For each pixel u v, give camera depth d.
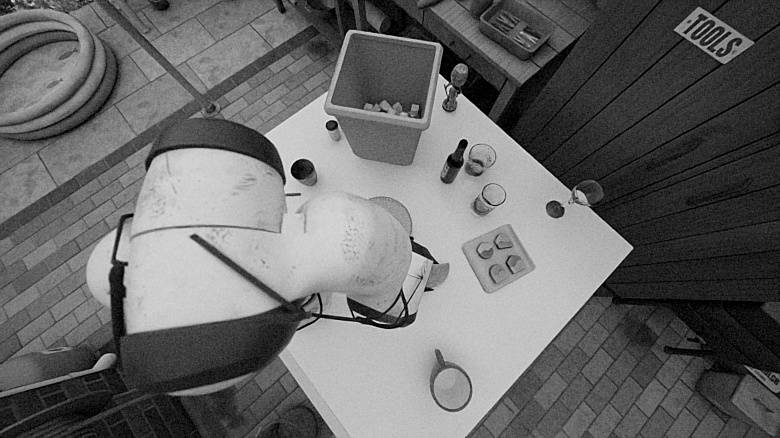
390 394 0.752
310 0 1.859
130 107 1.907
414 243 0.541
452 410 0.649
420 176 0.930
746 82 0.553
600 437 1.403
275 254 0.201
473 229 0.882
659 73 0.652
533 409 1.435
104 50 1.910
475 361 0.777
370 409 0.742
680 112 0.671
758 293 0.817
